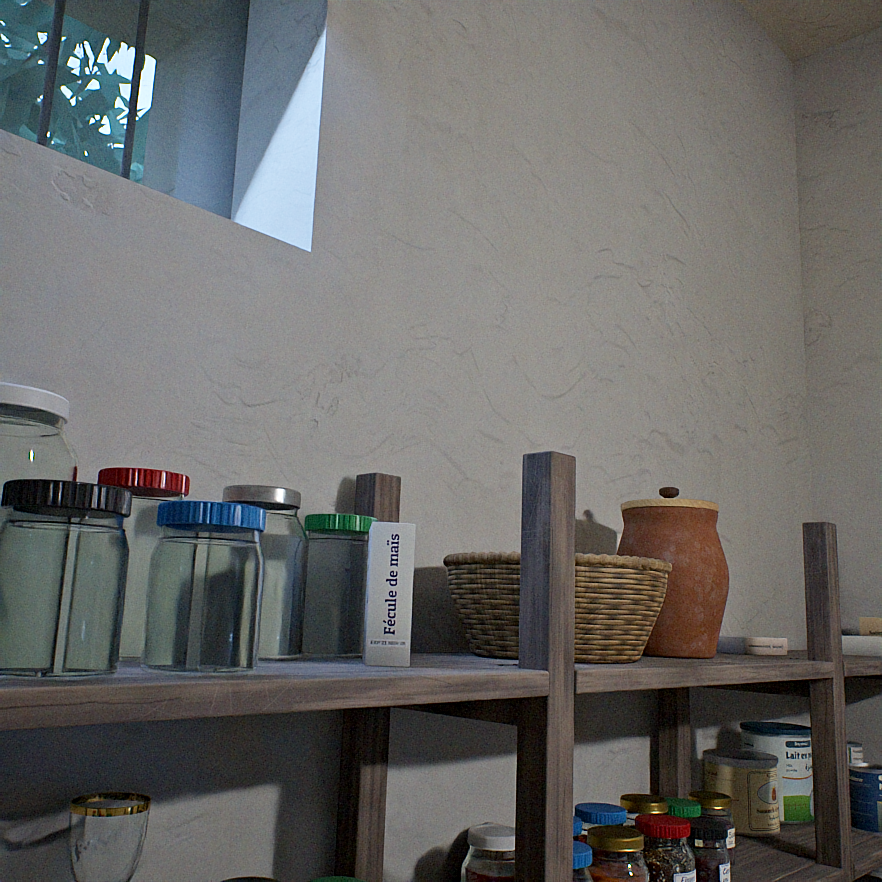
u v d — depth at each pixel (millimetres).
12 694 503
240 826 969
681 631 1271
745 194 2132
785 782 1606
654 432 1701
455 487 1278
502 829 997
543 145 1533
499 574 1027
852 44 2346
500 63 1468
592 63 1681
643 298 1726
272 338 1070
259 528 674
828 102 2366
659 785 1540
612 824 1100
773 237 2229
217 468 996
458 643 1248
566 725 871
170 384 965
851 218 2271
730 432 1937
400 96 1282
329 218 1158
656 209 1802
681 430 1779
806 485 2212
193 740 939
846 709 2086
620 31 1773
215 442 998
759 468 2024
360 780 1020
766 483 2043
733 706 1813
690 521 1305
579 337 1550
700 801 1310
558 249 1532
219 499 994
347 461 1135
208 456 989
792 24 2304
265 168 1241
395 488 1108
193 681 589
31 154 881
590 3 1700
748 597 1915
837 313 2256
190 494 968
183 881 915
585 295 1578
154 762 906
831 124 2350
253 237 1066
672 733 1538
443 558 1244
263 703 622
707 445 1853
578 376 1535
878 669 1506
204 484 982
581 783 1418
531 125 1513
